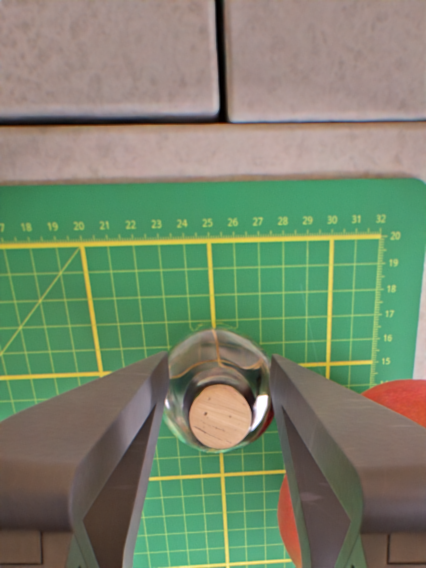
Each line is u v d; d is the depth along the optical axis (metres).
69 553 0.073
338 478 0.086
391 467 0.077
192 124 0.191
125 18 0.166
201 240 0.192
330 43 0.173
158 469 0.228
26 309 0.197
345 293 0.204
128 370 0.117
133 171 0.183
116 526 0.110
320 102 0.180
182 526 0.240
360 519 0.076
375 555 0.075
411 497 0.075
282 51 0.173
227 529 0.243
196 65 0.173
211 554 0.248
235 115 0.180
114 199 0.184
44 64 0.169
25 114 0.176
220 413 0.118
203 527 0.241
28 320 0.198
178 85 0.175
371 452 0.082
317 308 0.205
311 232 0.194
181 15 0.167
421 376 0.223
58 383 0.209
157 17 0.167
